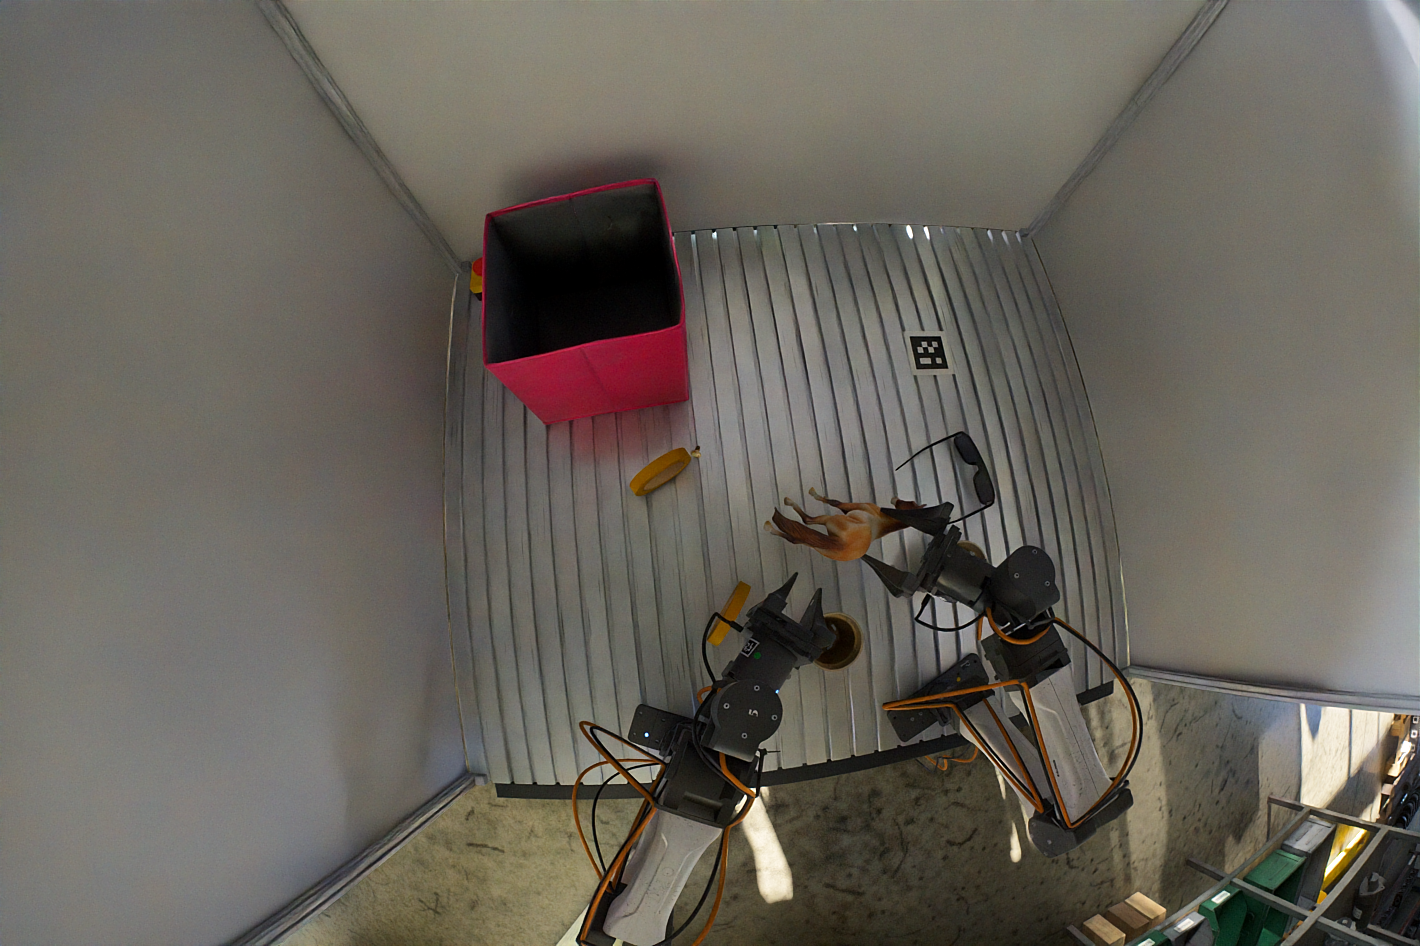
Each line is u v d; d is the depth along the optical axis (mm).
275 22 318
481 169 715
